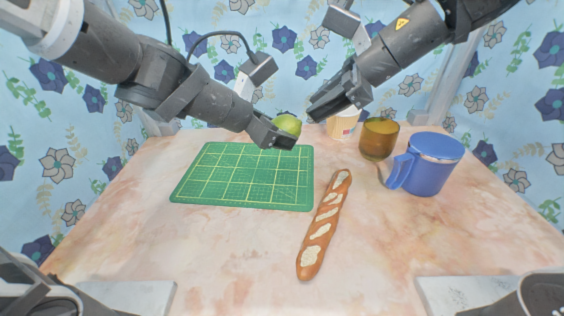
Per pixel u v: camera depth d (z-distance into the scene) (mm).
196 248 372
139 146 616
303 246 343
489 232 367
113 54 189
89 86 464
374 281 317
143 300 299
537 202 392
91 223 423
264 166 524
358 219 400
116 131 534
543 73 376
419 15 239
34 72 362
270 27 513
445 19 273
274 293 312
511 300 221
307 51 545
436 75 579
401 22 251
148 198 467
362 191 452
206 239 384
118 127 541
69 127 417
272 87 602
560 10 350
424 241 361
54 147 389
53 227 382
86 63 181
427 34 242
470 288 290
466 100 536
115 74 201
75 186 425
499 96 454
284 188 465
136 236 396
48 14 154
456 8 226
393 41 257
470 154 525
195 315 296
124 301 299
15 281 180
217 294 315
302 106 637
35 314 166
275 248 364
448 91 573
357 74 279
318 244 341
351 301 299
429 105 616
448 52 536
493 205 409
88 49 174
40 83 370
